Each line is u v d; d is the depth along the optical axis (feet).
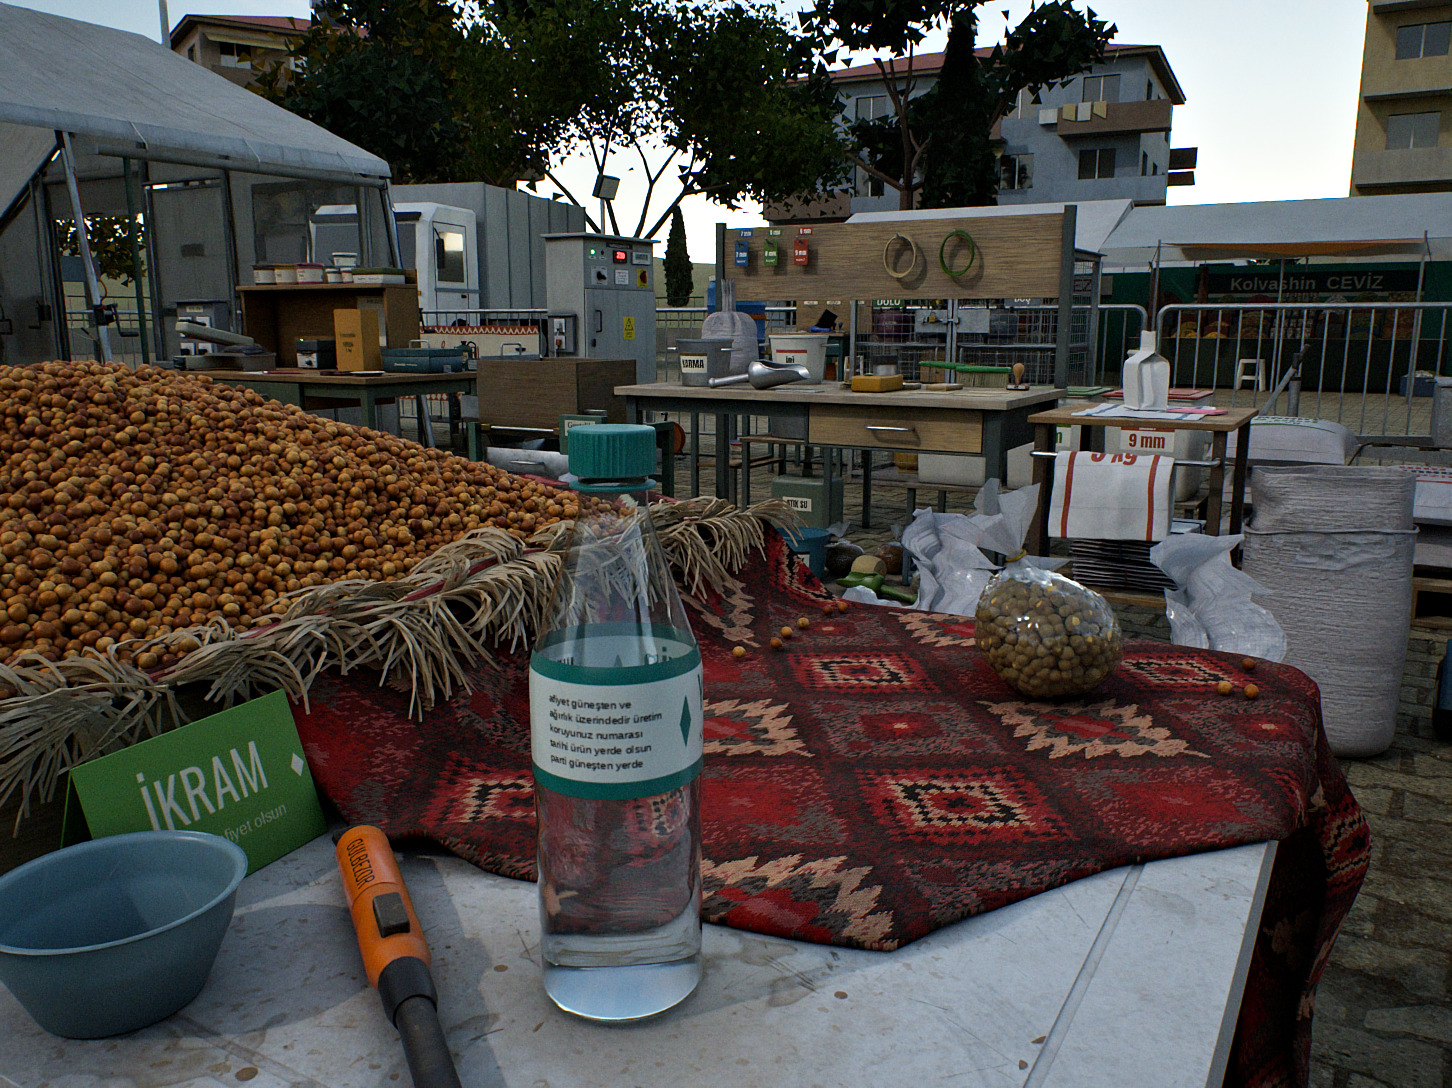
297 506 2.619
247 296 15.897
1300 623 8.494
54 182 28.733
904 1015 1.380
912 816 1.905
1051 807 1.938
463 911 1.623
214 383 14.321
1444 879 6.747
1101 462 8.894
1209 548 4.298
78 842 1.588
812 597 3.338
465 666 2.224
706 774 2.070
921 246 11.379
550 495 3.324
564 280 23.767
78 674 1.772
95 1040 1.332
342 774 1.923
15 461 2.494
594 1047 1.319
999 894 1.651
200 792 1.687
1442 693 8.697
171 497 2.449
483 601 2.315
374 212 23.513
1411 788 8.044
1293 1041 3.004
